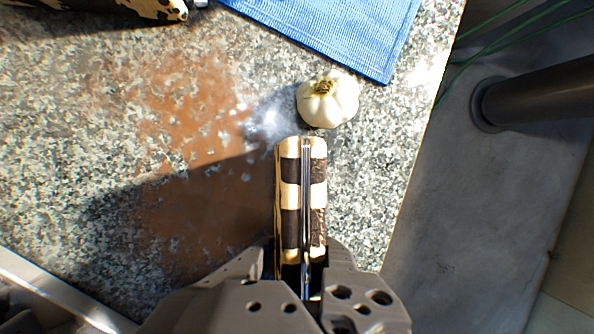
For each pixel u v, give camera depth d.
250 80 0.178
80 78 0.160
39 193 0.162
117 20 0.160
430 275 1.233
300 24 0.176
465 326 1.302
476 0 0.830
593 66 0.758
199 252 0.183
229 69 0.175
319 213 0.103
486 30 0.952
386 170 0.203
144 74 0.166
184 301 0.061
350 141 0.196
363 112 0.195
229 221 0.185
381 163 0.202
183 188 0.177
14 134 0.157
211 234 0.184
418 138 0.205
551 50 1.224
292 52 0.181
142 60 0.165
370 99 0.195
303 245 0.102
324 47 0.181
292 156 0.099
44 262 0.167
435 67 0.202
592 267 1.186
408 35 0.195
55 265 0.168
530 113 0.963
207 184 0.180
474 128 1.193
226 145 0.180
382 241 0.209
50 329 0.154
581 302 1.189
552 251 1.327
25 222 0.163
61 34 0.156
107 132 0.166
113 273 0.175
